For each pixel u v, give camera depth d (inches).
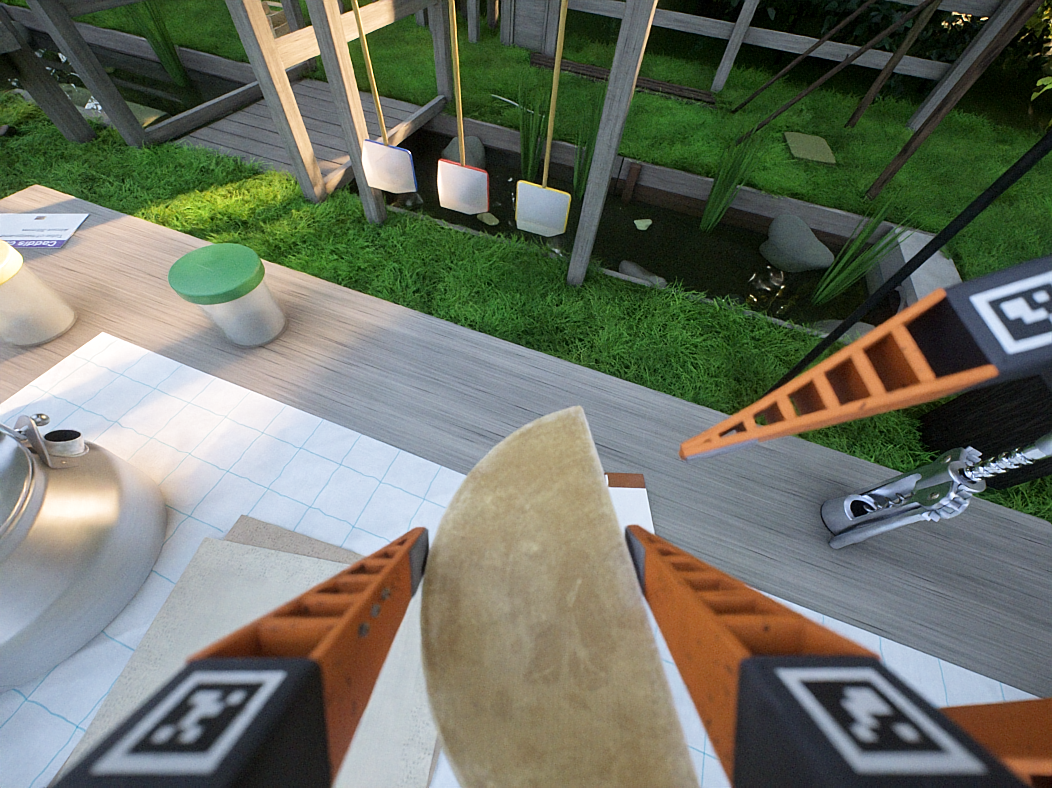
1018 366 3.34
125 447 13.24
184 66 112.51
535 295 62.14
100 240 19.07
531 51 130.56
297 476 13.10
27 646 8.74
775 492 14.06
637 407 15.74
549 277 64.49
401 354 16.41
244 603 10.84
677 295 64.49
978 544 13.50
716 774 9.63
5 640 8.38
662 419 15.49
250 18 50.98
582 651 4.07
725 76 118.36
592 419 15.26
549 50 128.71
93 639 10.25
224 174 75.87
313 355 16.05
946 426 49.44
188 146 81.61
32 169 70.22
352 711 3.00
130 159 76.05
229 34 118.71
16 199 20.39
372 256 64.67
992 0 93.62
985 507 14.32
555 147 96.25
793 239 83.27
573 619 4.25
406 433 14.34
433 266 62.73
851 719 2.05
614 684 3.88
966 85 70.51
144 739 2.00
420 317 17.69
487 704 3.94
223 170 73.63
